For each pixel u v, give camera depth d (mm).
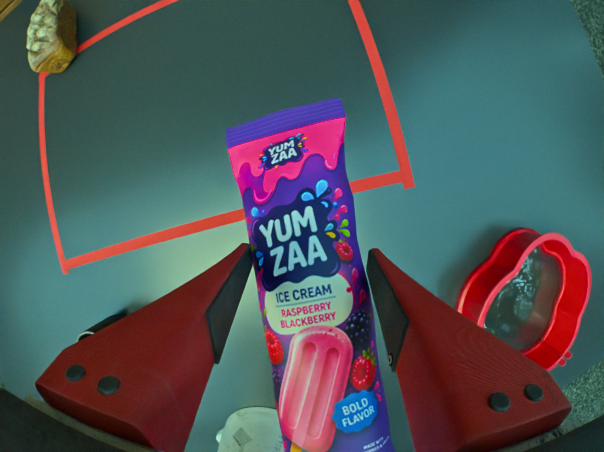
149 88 374
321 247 104
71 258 412
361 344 98
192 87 374
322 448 90
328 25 359
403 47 361
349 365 95
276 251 106
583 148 369
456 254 400
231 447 366
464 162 382
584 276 336
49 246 410
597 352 427
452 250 399
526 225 392
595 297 408
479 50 356
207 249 405
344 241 107
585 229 390
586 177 376
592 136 364
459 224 394
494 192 386
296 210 108
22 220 405
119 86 373
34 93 371
